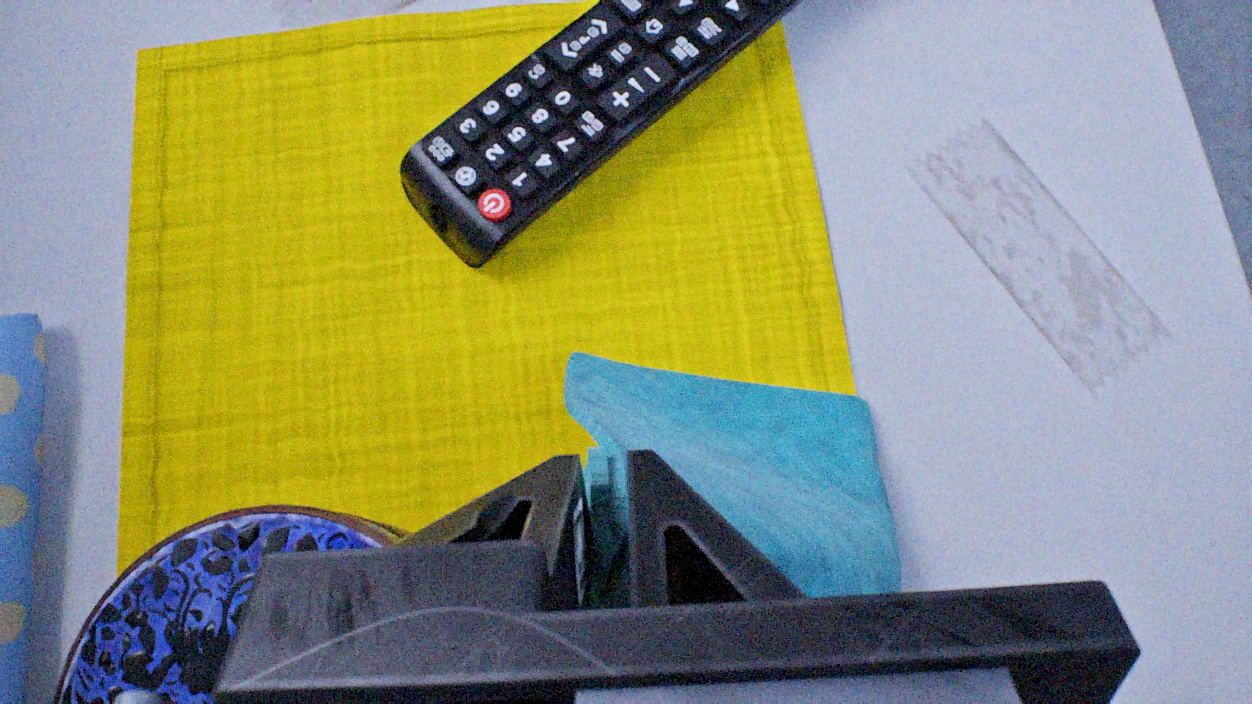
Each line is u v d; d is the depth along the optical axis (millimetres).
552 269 275
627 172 284
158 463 259
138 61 296
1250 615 249
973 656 73
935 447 262
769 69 296
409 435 260
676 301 272
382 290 273
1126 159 289
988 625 75
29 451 247
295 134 288
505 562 86
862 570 205
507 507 116
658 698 76
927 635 75
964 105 294
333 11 303
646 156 286
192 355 267
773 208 282
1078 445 262
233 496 256
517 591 83
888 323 273
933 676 75
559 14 300
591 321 270
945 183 286
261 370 266
